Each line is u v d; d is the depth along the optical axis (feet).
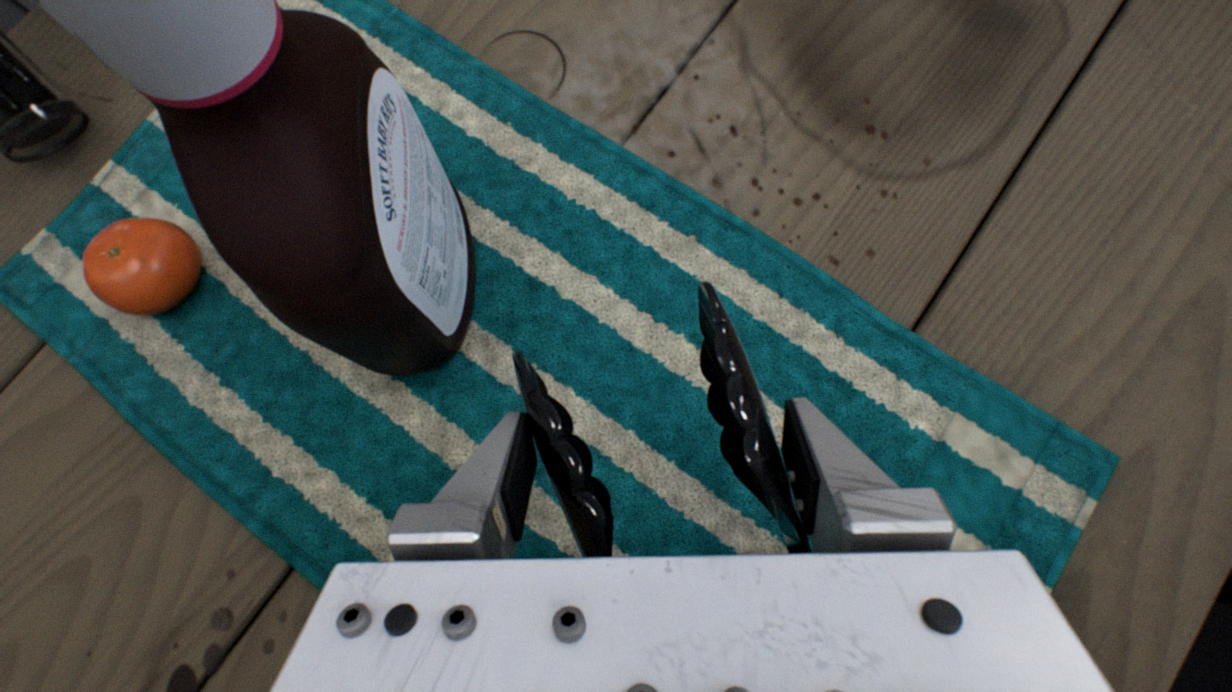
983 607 0.332
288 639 0.946
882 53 1.117
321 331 0.674
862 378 0.970
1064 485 0.917
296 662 0.349
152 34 0.392
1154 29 1.097
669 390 0.983
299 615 0.953
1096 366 0.969
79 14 0.370
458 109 1.123
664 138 1.103
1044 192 1.039
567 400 0.989
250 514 0.977
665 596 0.359
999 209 1.037
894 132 1.080
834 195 1.060
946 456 0.936
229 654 0.950
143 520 1.001
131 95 1.190
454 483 0.489
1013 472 0.926
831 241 1.041
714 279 1.021
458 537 0.422
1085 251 1.012
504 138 1.104
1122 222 1.020
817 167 1.073
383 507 0.967
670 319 1.010
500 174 1.088
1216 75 1.070
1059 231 1.022
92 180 1.133
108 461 1.026
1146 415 0.948
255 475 0.990
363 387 1.015
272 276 0.583
